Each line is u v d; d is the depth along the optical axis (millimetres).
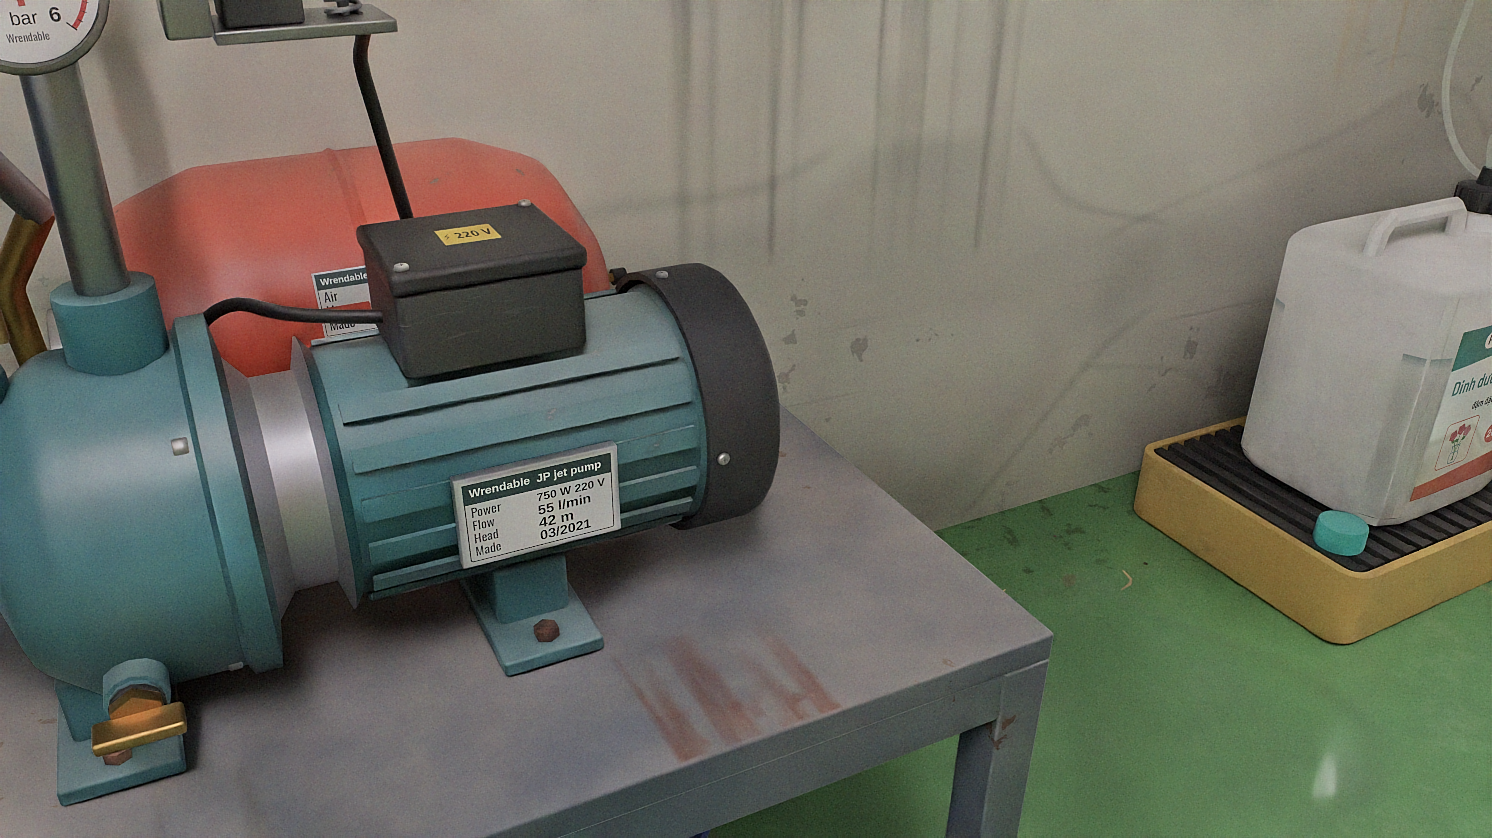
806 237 1263
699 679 652
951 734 689
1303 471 1437
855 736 647
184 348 551
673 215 1176
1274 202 1601
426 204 820
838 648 678
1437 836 1084
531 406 615
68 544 503
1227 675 1298
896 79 1230
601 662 664
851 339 1353
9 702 624
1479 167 1801
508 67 1035
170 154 936
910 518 806
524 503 608
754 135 1180
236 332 751
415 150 864
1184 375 1670
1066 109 1355
